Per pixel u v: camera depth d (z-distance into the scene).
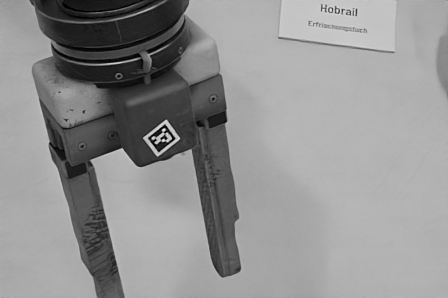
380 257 0.776
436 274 0.774
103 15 0.512
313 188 0.795
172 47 0.527
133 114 0.518
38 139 0.795
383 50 0.847
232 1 0.859
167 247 0.767
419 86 0.839
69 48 0.521
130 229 0.771
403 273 0.772
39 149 0.792
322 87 0.832
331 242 0.778
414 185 0.802
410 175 0.806
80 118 0.532
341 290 0.763
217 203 0.604
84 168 0.557
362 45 0.847
